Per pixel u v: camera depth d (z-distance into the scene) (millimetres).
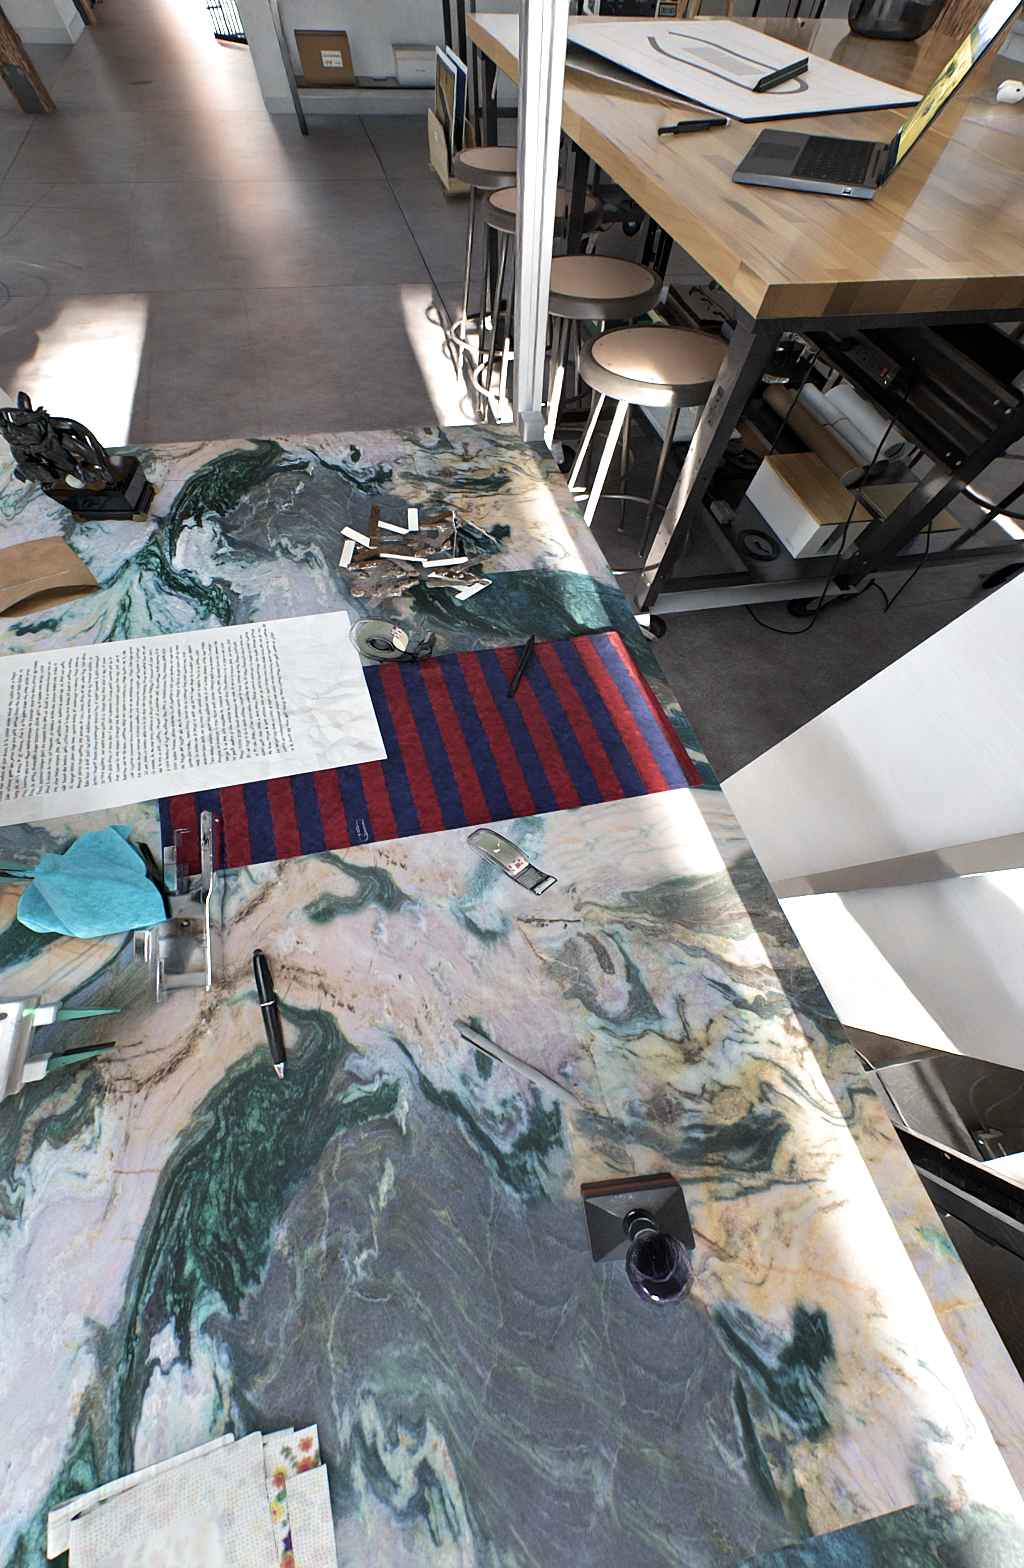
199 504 743
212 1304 352
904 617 1715
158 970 436
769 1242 377
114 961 452
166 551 695
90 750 549
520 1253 370
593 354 1042
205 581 671
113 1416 327
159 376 2258
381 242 3016
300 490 765
